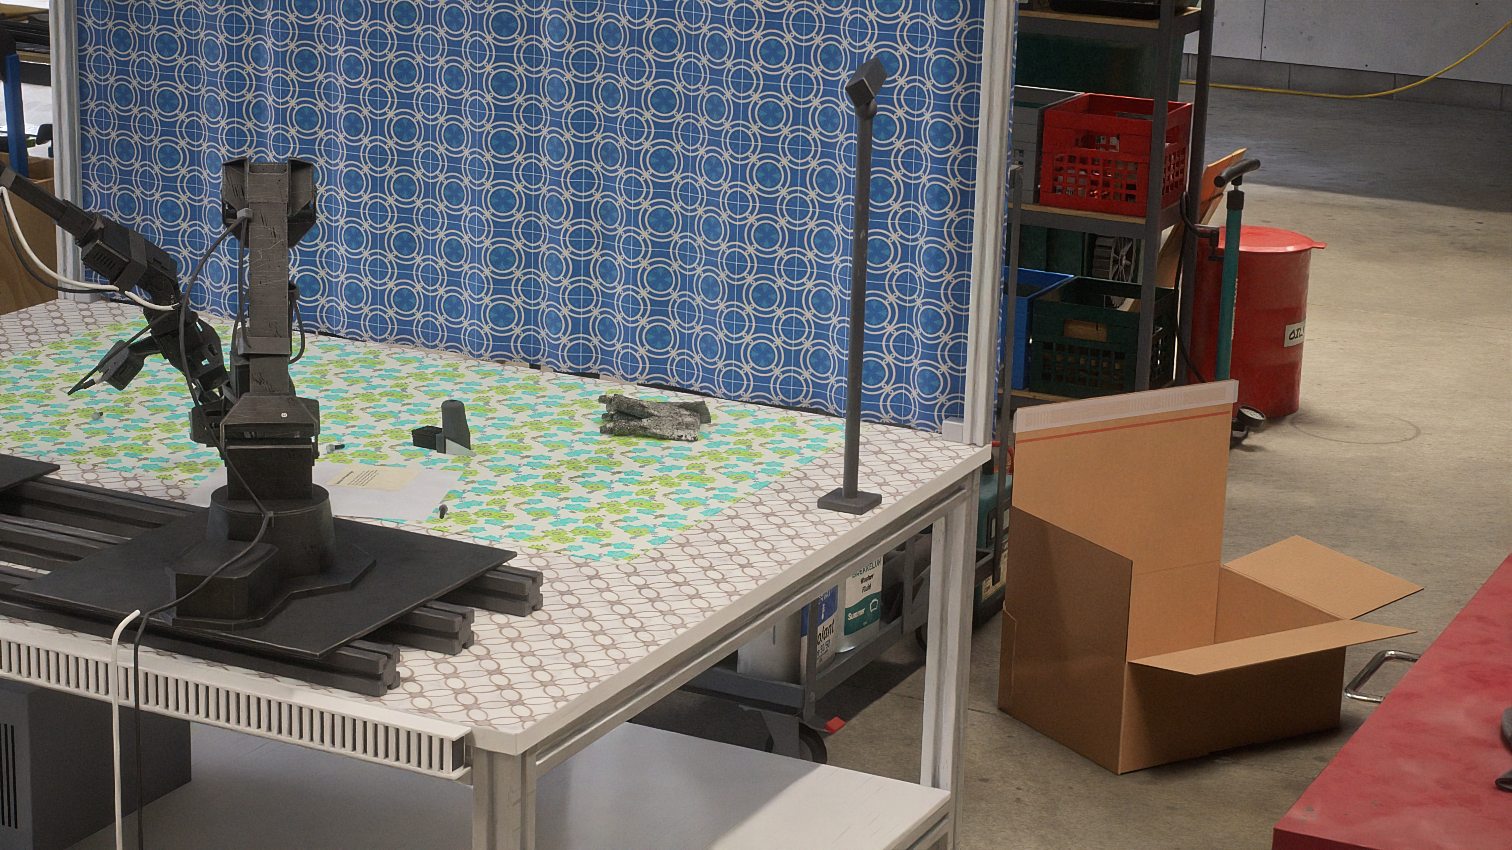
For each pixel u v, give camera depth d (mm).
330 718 2921
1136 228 6421
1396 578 4981
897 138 3882
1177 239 6791
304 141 4300
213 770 3979
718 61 3971
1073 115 6437
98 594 3073
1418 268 8386
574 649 3093
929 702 3972
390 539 3280
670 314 4108
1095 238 7745
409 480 3648
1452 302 7983
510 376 4148
